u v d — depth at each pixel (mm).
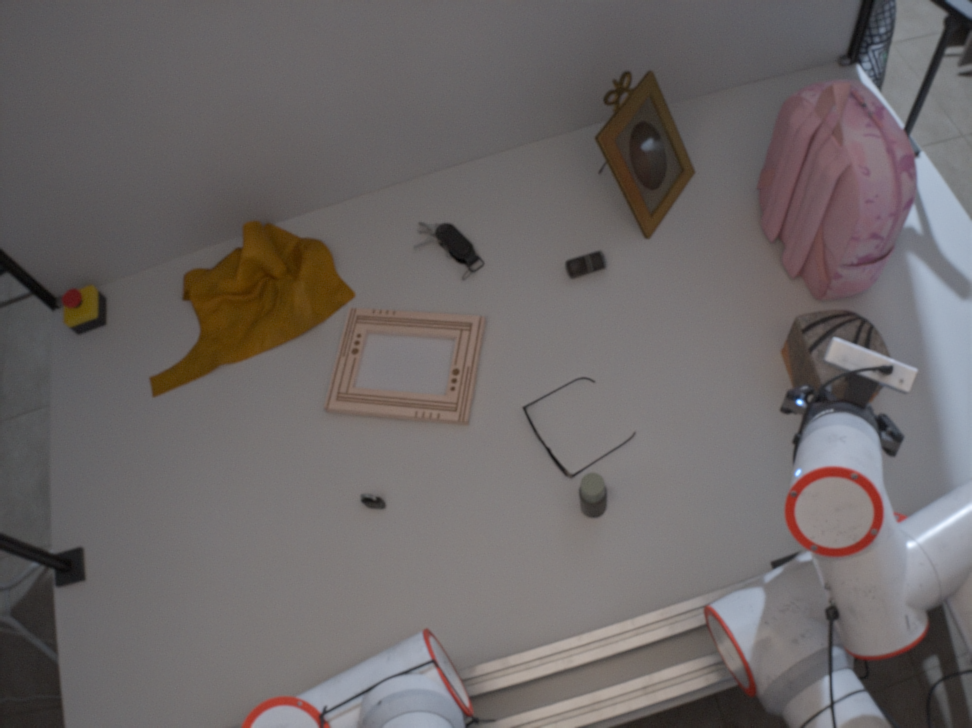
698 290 1255
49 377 2367
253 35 1073
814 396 686
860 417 679
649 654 1015
